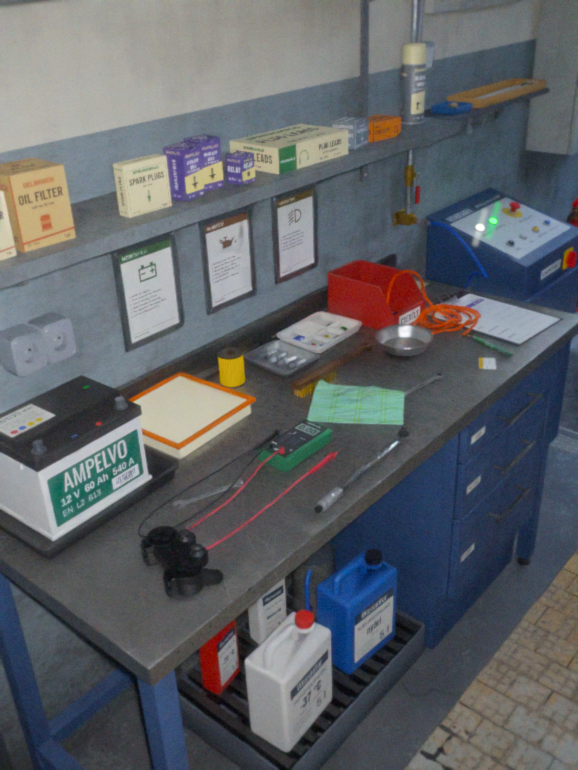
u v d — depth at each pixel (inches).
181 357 76.52
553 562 103.00
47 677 75.60
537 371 85.12
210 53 69.01
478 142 109.72
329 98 82.87
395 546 88.09
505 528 91.85
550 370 88.16
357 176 90.53
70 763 70.81
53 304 64.05
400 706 84.22
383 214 96.83
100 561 54.22
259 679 72.06
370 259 97.48
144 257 69.68
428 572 86.22
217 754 80.01
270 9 72.92
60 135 60.17
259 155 68.37
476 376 75.63
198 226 73.72
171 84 66.76
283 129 73.95
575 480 118.65
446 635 92.72
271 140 69.63
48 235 52.45
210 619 49.04
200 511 58.52
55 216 52.38
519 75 113.24
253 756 75.43
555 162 131.46
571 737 80.08
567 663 88.42
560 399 119.46
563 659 88.90
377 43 86.37
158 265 71.19
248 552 54.41
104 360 69.79
